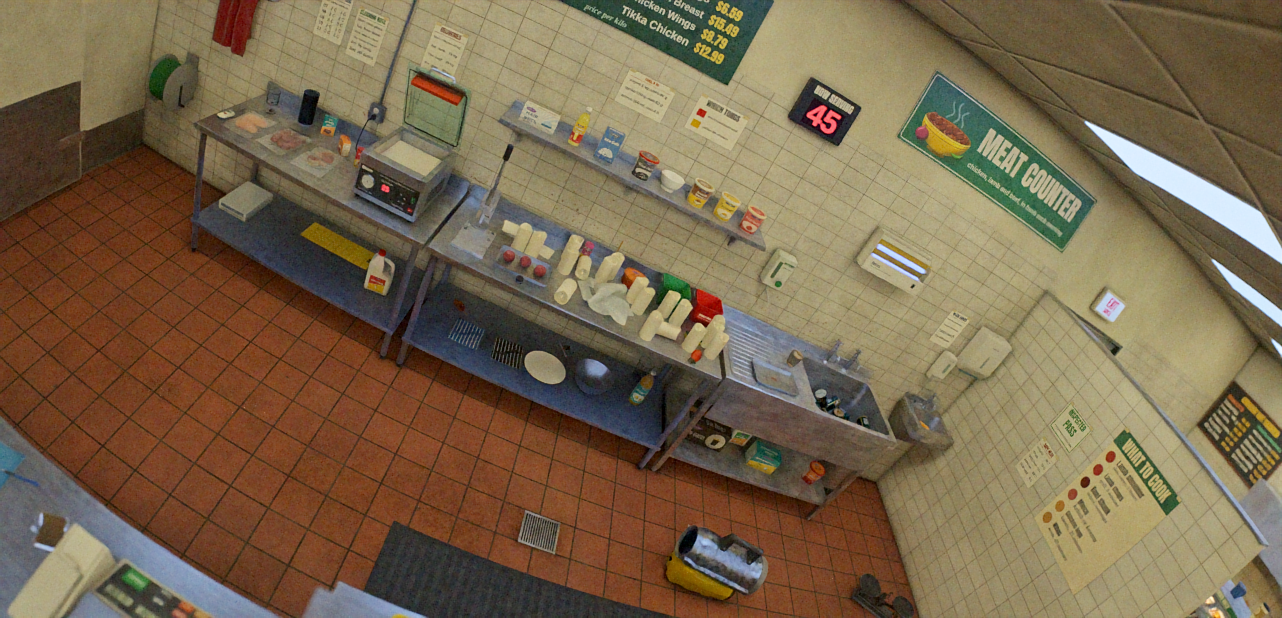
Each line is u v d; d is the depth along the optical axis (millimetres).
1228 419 3484
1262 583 2267
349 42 2984
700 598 2579
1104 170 2951
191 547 1601
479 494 2600
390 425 2692
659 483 3222
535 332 3553
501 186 3288
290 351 2729
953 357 3504
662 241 3361
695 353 2881
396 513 2279
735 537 2510
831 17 2778
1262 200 1116
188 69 2950
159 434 1897
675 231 3330
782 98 2972
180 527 1637
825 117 2937
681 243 3359
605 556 2599
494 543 2392
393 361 3076
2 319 1701
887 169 3084
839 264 3347
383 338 3185
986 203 3118
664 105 3033
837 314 3492
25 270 1980
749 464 3401
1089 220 3100
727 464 3339
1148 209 2965
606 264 3105
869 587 2889
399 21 2927
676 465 3421
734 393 2977
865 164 3083
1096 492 2250
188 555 1567
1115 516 2054
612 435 3414
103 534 891
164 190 3112
